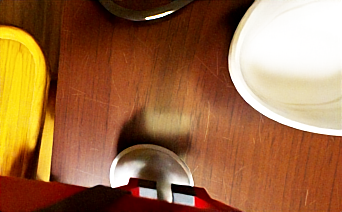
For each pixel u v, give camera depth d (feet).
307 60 0.542
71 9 0.742
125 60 0.691
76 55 0.743
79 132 0.753
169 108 0.657
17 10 3.537
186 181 0.513
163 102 0.661
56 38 3.343
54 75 2.103
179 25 0.641
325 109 0.494
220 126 0.621
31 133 0.851
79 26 0.735
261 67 0.566
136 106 0.686
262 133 0.595
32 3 3.445
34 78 0.879
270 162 0.594
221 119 0.619
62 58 0.761
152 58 0.666
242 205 0.617
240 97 0.605
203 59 0.626
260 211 0.606
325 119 0.461
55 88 2.284
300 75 0.546
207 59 0.623
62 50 0.759
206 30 0.622
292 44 0.548
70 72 0.753
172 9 0.569
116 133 0.710
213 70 0.620
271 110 0.459
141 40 0.674
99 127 0.728
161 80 0.660
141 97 0.680
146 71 0.673
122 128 0.703
